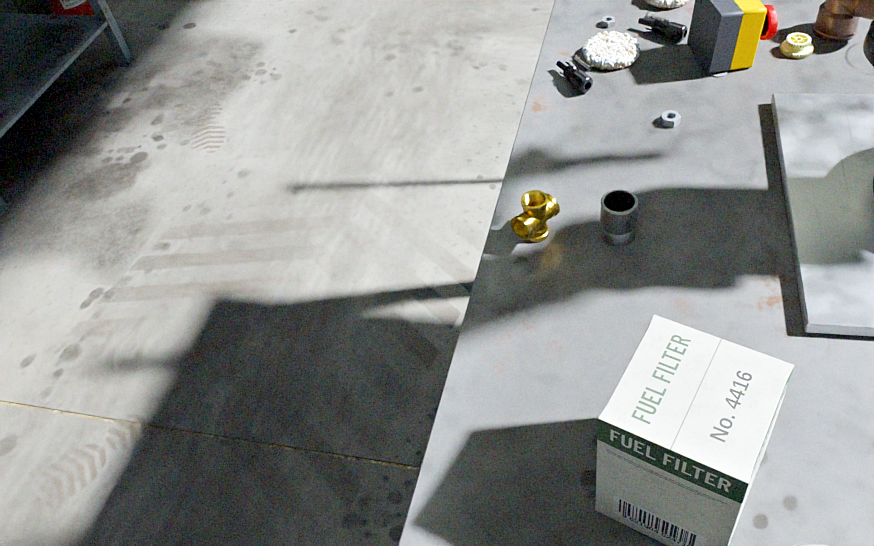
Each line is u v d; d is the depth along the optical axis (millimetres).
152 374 1784
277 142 2321
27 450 1682
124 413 1719
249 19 2833
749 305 692
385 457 1574
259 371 1755
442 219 2022
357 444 1601
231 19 2848
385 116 2350
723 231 755
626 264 741
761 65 926
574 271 742
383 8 2782
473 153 2188
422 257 1938
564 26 1031
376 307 1844
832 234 718
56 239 2133
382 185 2139
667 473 487
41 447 1683
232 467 1598
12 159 2408
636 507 542
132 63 2713
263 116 2418
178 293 1945
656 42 983
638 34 999
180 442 1653
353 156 2234
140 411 1718
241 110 2453
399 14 2742
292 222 2077
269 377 1741
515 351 687
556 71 965
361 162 2212
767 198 778
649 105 899
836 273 688
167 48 2755
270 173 2227
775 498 573
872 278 679
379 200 2099
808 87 889
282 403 1690
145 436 1673
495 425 639
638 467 501
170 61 2694
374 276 1912
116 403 1740
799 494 573
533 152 866
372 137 2284
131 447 1658
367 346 1768
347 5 2824
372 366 1729
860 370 636
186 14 2911
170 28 2853
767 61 930
